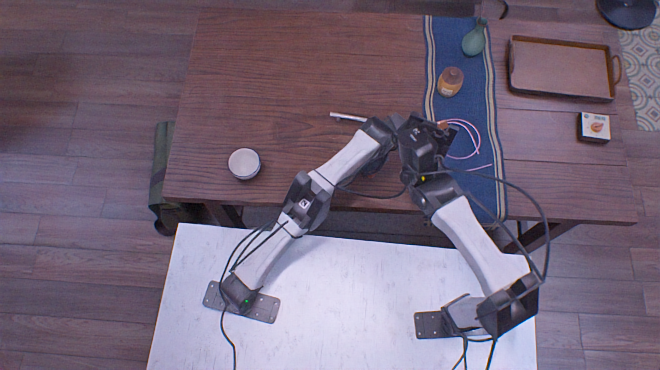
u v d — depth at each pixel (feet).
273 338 3.885
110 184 7.109
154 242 6.771
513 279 2.545
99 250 6.732
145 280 6.569
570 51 4.977
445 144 3.258
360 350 3.845
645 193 6.985
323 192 3.244
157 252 6.716
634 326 6.279
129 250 6.730
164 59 7.945
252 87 4.862
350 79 4.887
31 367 6.152
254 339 3.883
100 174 7.171
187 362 3.820
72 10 8.366
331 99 4.802
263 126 4.692
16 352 6.221
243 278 3.552
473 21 5.141
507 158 4.542
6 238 6.809
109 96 7.685
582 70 4.887
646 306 6.374
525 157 4.544
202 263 4.121
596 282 6.505
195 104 4.793
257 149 4.599
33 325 6.351
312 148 4.598
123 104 7.634
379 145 3.478
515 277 2.549
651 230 6.771
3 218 6.923
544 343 6.214
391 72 4.916
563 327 6.286
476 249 2.645
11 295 6.503
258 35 5.107
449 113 4.727
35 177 7.163
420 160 2.805
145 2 8.412
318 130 4.670
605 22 8.169
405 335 3.885
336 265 4.105
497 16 8.227
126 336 6.292
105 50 8.030
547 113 4.722
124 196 7.035
